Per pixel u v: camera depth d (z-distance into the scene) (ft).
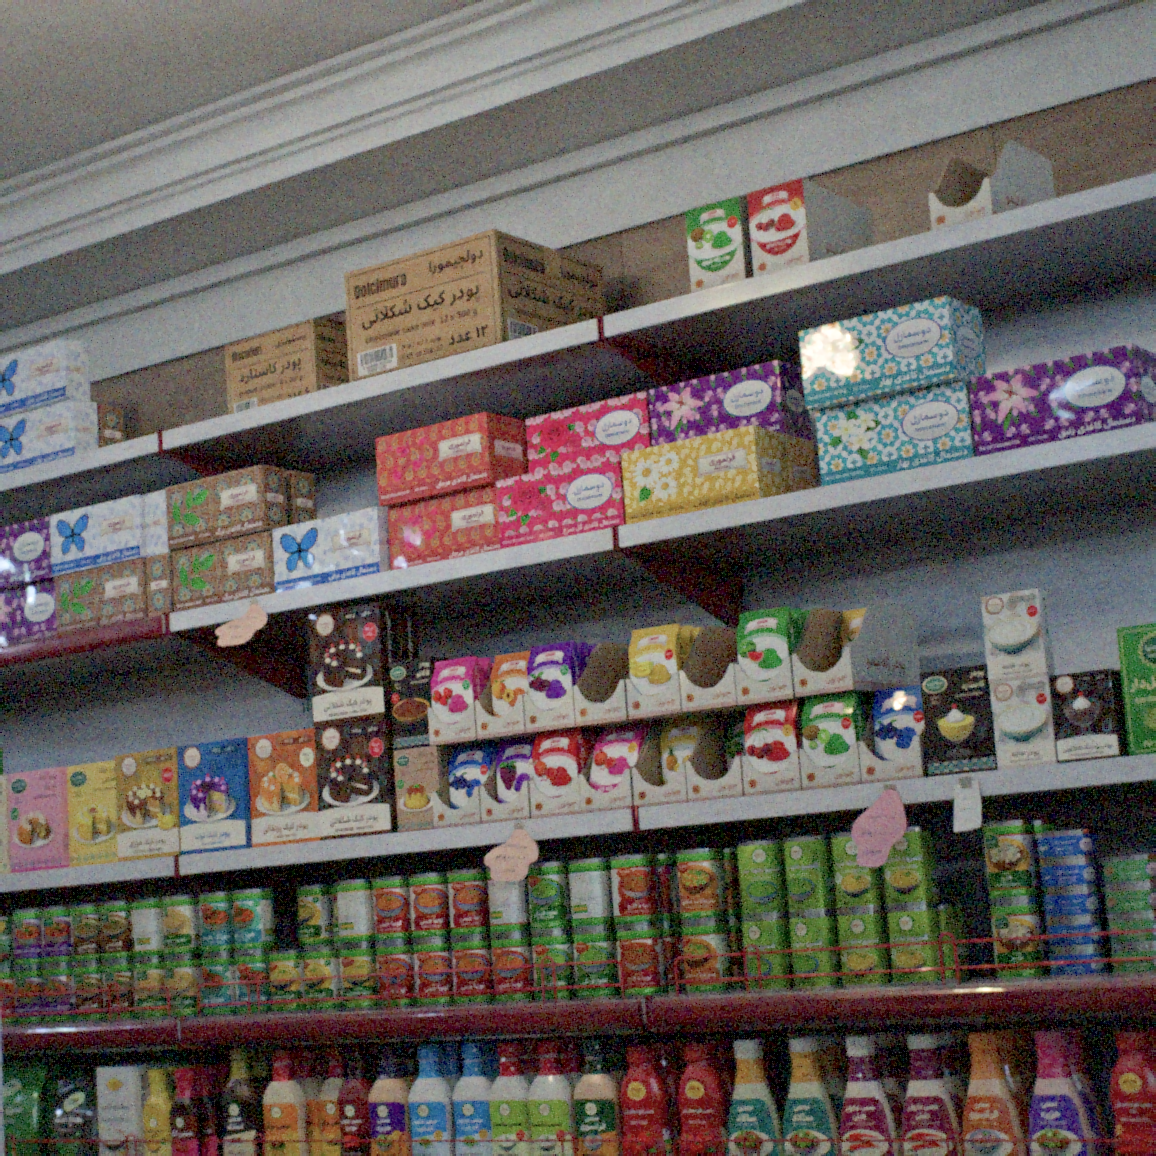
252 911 12.753
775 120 12.605
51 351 14.089
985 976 11.026
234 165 13.635
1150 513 10.931
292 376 13.167
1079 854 9.850
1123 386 9.871
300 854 12.443
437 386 12.296
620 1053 11.470
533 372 12.132
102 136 13.807
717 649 11.436
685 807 10.967
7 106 13.222
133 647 13.750
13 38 12.259
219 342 15.090
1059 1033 9.864
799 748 10.696
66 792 13.792
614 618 12.773
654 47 11.872
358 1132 12.193
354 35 12.533
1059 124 11.611
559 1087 11.399
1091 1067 10.859
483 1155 11.678
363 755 12.333
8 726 15.789
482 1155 11.680
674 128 12.897
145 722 14.972
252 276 14.959
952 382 10.373
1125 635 9.774
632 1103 11.099
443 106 12.717
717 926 10.959
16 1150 13.798
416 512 12.320
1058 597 11.177
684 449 11.224
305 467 14.143
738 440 11.038
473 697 11.908
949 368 10.283
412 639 12.555
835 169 12.374
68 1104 13.559
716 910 10.969
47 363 14.101
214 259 14.922
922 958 10.245
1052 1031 9.863
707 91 12.500
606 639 12.793
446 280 12.306
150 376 15.521
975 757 10.131
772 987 10.688
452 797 12.069
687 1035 11.205
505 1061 11.628
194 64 12.787
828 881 10.632
